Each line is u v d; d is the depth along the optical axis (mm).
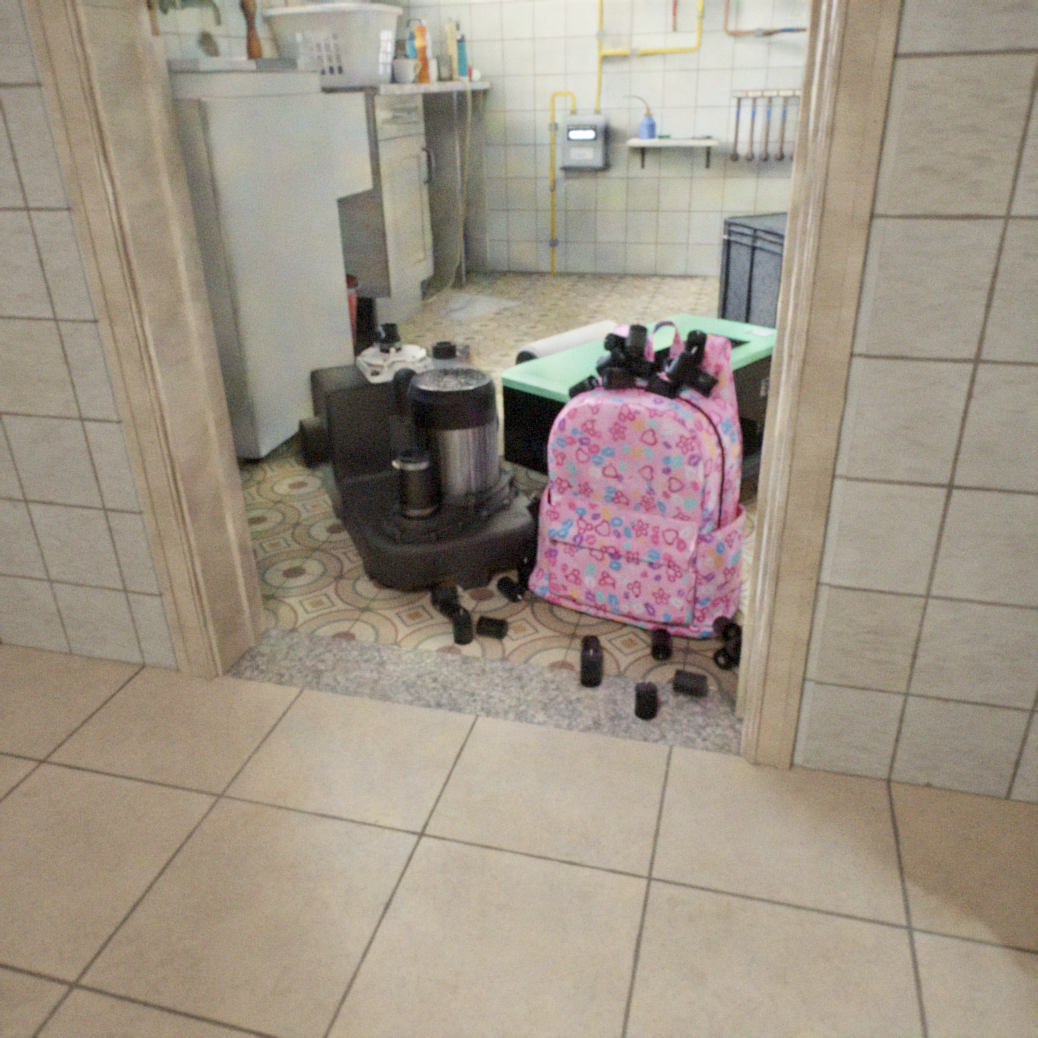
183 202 1282
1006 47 843
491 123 4287
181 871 1129
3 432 1386
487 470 1768
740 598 1677
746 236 3059
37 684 1494
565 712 1391
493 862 1129
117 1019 952
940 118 881
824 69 892
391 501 1842
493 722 1374
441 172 4009
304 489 2183
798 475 1071
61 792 1263
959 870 1097
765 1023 928
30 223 1208
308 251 2422
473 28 4124
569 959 1002
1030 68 845
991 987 957
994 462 1012
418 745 1331
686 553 1468
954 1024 921
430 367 1928
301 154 2338
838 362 996
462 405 1674
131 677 1505
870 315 982
